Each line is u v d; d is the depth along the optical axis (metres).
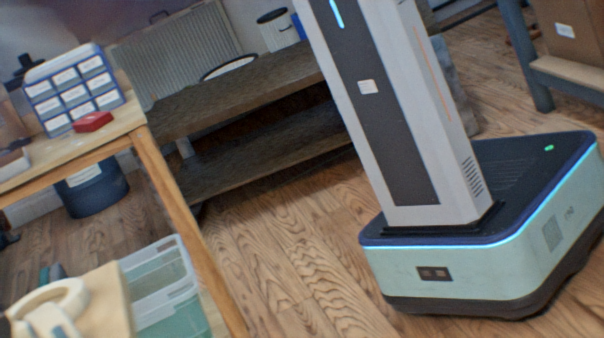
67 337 1.130
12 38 4.938
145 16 0.081
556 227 2.462
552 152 2.626
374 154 2.483
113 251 4.202
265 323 3.034
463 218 2.412
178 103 4.089
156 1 0.080
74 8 0.078
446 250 2.443
